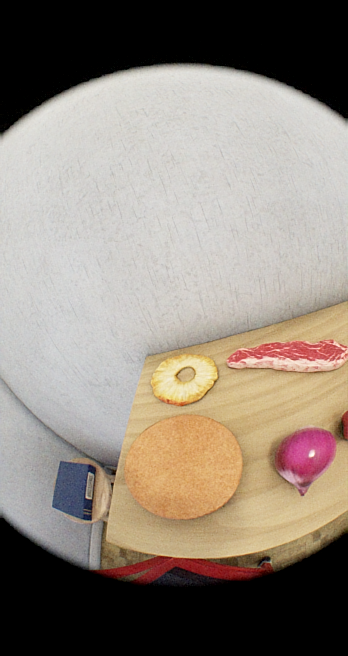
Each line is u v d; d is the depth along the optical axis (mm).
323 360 116
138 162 116
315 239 153
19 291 183
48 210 131
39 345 235
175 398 147
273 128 72
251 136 89
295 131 63
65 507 167
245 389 137
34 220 133
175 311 206
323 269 172
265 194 133
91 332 220
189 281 188
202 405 136
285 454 55
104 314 207
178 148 108
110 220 150
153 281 187
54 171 101
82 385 280
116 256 172
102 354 240
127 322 213
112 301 198
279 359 142
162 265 178
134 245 166
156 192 137
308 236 152
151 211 148
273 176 119
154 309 204
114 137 90
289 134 71
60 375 271
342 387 90
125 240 163
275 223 150
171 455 89
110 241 163
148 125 84
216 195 139
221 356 189
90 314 207
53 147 73
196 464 80
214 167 121
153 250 170
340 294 187
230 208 146
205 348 213
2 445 192
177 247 169
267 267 177
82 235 156
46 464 332
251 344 190
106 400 300
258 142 93
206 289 192
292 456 51
